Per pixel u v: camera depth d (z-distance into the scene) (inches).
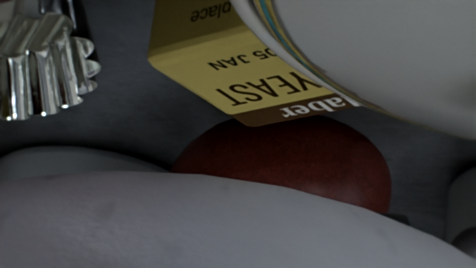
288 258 2.53
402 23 5.43
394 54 5.77
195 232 2.57
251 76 9.31
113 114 14.01
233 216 2.69
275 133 12.20
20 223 2.61
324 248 2.62
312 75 6.92
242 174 12.03
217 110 13.55
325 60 6.25
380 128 13.53
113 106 13.77
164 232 2.55
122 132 14.54
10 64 12.58
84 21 10.57
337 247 2.64
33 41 12.16
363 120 13.37
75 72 11.66
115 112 13.94
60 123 14.48
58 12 9.99
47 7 9.99
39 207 2.70
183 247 2.49
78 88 11.62
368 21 5.54
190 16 9.16
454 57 5.57
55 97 12.23
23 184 2.91
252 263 2.47
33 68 12.36
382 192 12.05
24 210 2.69
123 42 12.11
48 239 2.51
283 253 2.54
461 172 14.59
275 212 2.78
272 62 9.02
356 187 11.83
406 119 6.98
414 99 6.32
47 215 2.65
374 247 2.72
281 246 2.58
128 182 2.89
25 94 12.49
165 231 2.56
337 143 11.99
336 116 13.34
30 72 12.35
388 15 5.41
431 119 6.69
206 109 13.56
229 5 8.92
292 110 9.86
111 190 2.81
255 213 2.74
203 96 9.79
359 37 5.74
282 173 11.87
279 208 2.82
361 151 12.02
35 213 2.66
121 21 11.65
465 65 5.61
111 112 13.96
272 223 2.70
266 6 5.91
